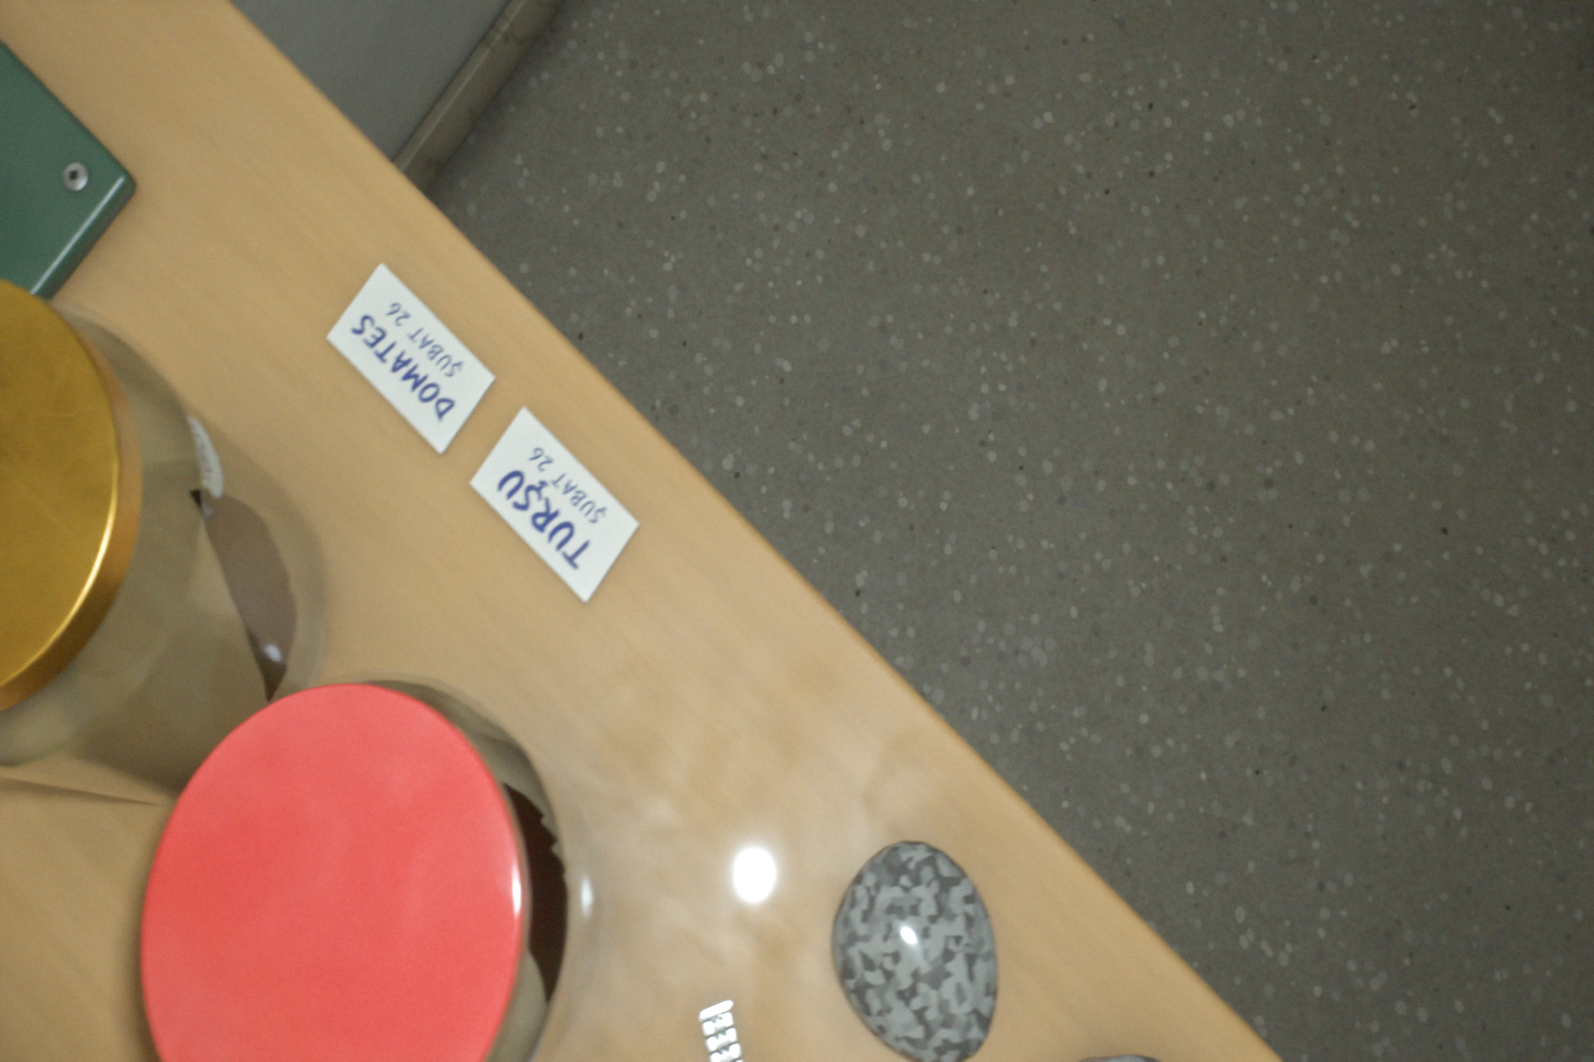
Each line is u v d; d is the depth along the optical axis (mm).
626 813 524
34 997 510
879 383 1475
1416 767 1412
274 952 348
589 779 526
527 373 554
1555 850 1400
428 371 551
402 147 1440
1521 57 1550
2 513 367
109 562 369
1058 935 519
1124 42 1548
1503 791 1409
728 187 1511
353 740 358
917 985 493
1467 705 1424
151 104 572
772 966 515
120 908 516
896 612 1431
